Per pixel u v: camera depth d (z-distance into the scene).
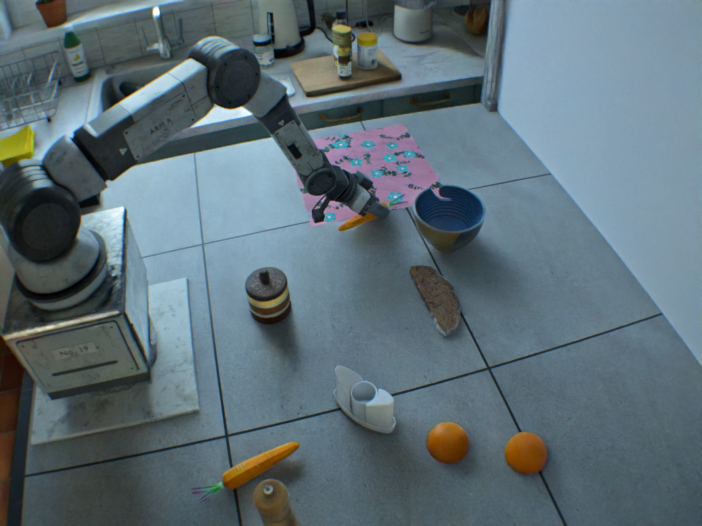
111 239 0.941
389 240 1.289
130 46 2.007
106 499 0.865
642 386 0.988
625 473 0.870
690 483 0.845
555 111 1.368
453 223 1.296
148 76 1.987
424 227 1.190
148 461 0.917
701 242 0.959
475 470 0.895
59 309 0.825
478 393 1.000
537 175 1.449
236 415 0.982
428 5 1.895
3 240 0.855
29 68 1.922
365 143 1.568
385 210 1.310
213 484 0.889
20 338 0.812
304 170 1.113
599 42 1.129
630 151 1.115
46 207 0.737
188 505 0.863
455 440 0.902
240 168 1.506
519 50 1.469
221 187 1.449
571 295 1.154
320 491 0.880
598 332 1.083
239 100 0.899
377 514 0.850
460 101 1.916
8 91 1.883
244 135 1.772
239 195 1.423
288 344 1.091
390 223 1.329
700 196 0.940
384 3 2.201
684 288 1.027
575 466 0.888
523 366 1.036
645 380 0.997
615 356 1.040
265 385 1.026
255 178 1.471
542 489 0.864
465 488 0.874
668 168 1.011
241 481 0.875
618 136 1.144
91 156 0.775
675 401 0.959
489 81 1.639
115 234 0.949
